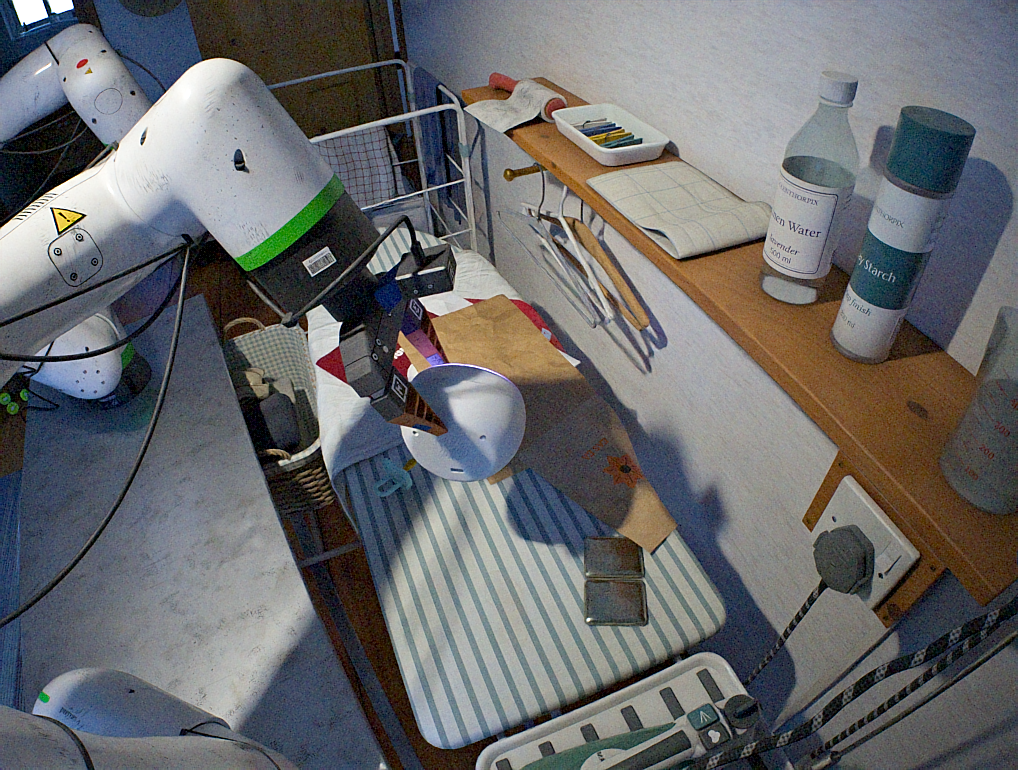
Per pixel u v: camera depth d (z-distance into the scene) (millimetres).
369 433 885
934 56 391
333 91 2838
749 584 941
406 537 757
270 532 885
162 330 1295
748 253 602
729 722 457
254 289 475
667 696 595
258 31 2490
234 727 667
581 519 758
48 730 236
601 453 831
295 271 427
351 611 1579
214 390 1130
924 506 366
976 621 238
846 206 462
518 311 1057
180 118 354
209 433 1046
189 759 336
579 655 628
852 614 697
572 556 720
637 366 1128
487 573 712
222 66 361
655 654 622
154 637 758
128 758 283
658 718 582
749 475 863
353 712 682
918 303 494
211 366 1185
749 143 648
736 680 591
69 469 1000
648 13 731
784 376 478
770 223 514
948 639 242
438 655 640
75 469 999
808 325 513
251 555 856
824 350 487
